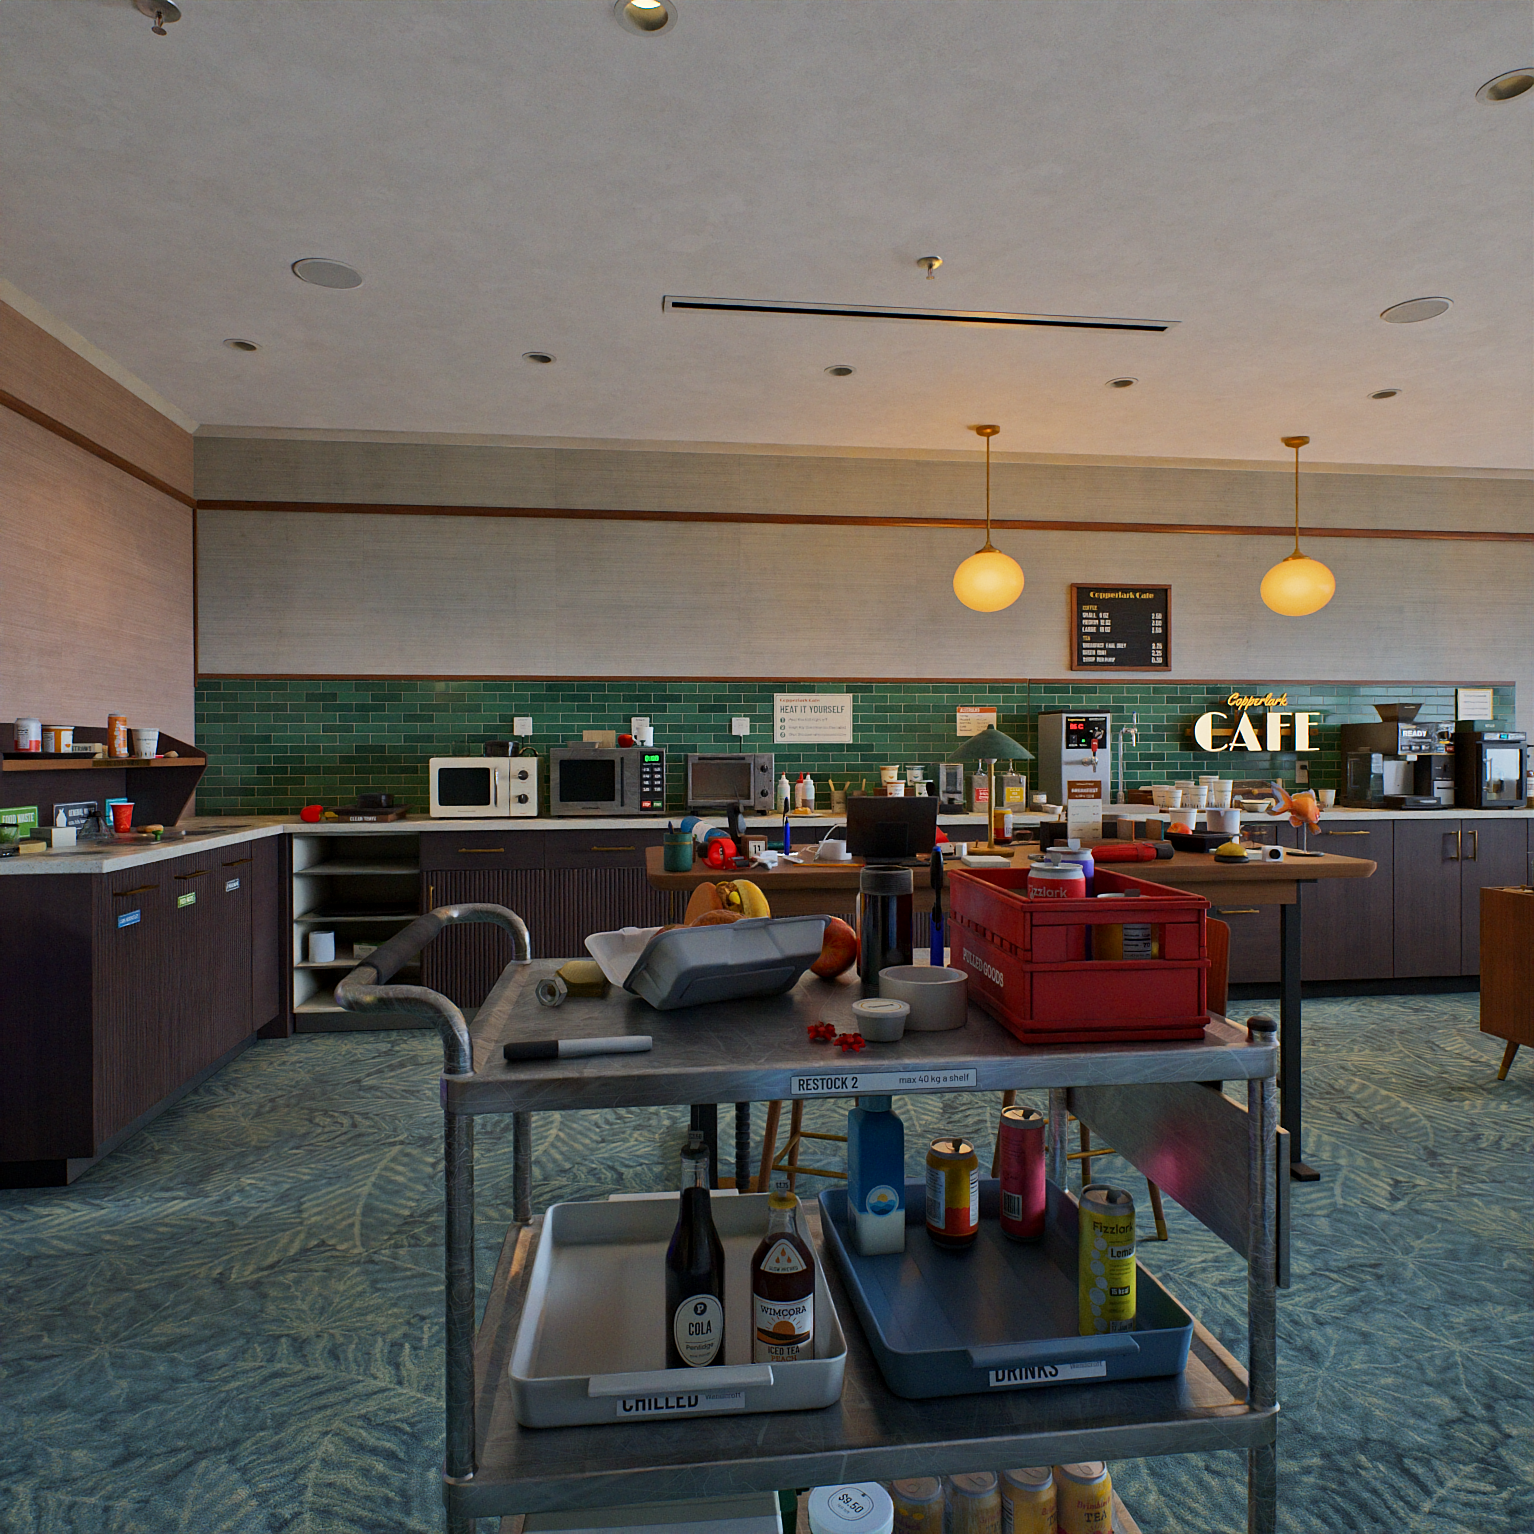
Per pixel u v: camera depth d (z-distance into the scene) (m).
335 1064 4.008
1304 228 3.060
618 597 5.131
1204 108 2.487
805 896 2.731
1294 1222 2.642
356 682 4.970
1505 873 5.074
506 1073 0.895
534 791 4.590
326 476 4.958
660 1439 0.950
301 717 4.940
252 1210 2.730
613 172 2.753
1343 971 4.971
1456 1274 2.377
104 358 3.992
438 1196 2.812
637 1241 1.324
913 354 4.022
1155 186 2.830
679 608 5.168
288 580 4.939
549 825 4.465
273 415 4.724
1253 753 5.538
